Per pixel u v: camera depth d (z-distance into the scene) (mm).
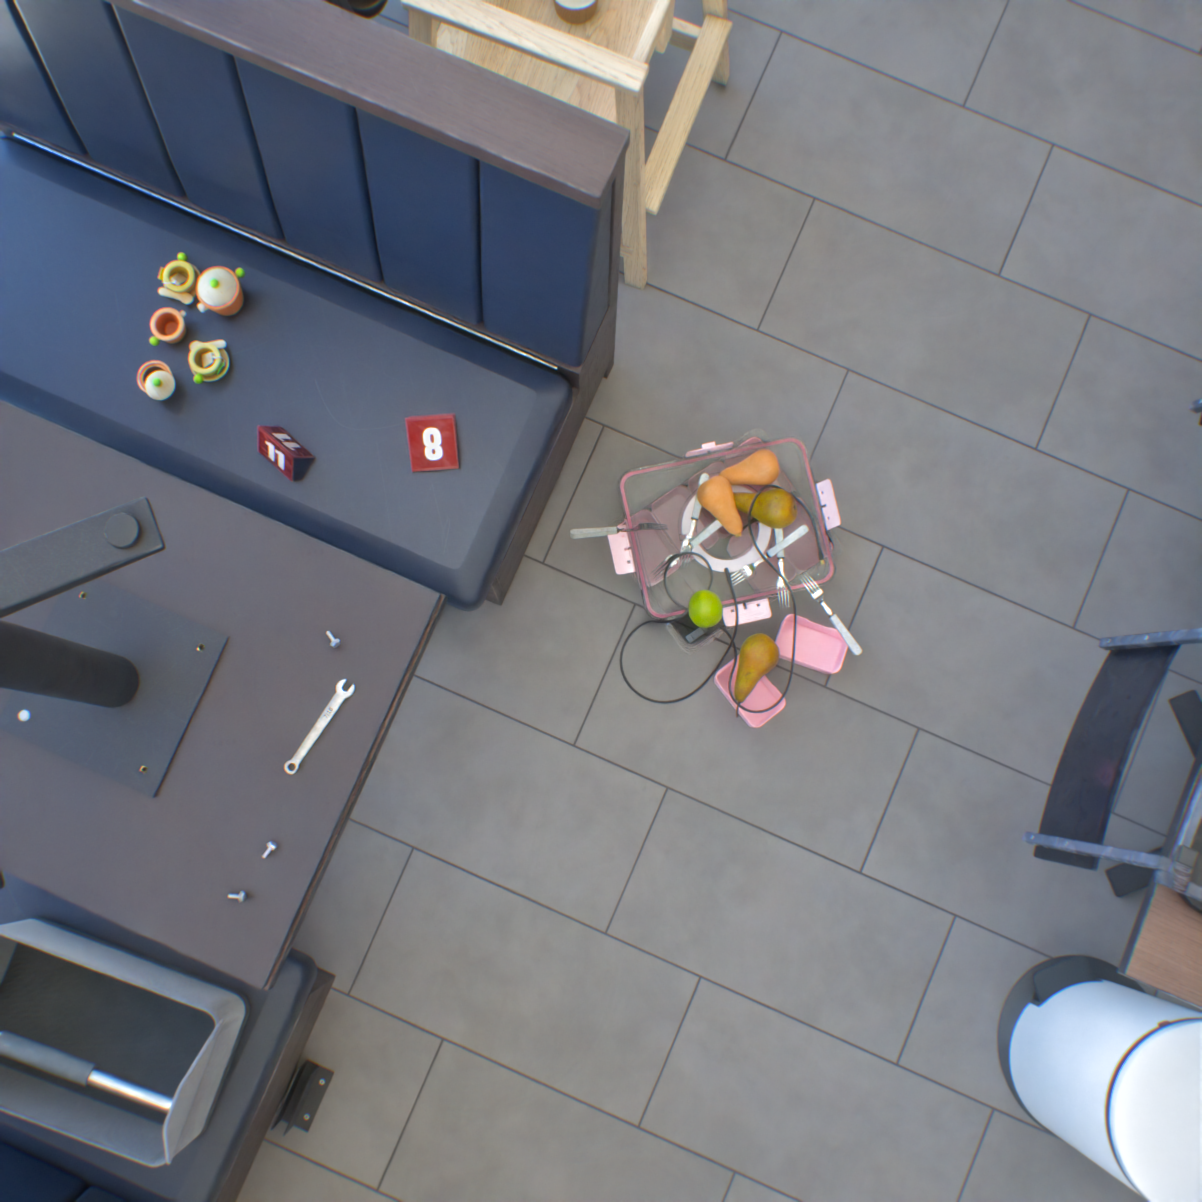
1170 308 3059
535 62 2572
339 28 1997
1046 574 2992
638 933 2905
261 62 2017
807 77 3118
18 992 2432
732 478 2892
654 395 3035
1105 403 3035
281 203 2431
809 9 3136
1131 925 2909
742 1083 2871
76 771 2153
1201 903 2137
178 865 2137
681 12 3135
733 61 3122
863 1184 2849
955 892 2915
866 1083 2871
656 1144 2857
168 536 2195
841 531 3002
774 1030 2883
